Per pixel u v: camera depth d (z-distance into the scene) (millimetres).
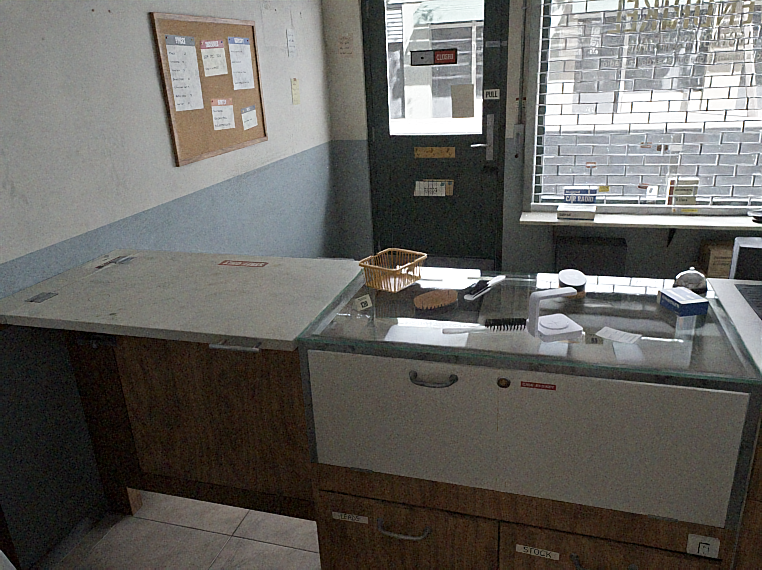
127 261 2120
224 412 1986
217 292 1790
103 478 2265
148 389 2047
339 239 4541
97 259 2160
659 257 3928
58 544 2089
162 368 1995
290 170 3664
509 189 4049
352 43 4005
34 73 1895
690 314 1477
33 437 1973
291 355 1826
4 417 1866
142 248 2417
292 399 1885
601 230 3972
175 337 1556
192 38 2635
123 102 2270
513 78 3799
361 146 4239
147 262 2100
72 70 2035
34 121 1904
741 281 1676
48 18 1935
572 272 1690
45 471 2029
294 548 2102
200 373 1956
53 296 1824
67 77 2017
